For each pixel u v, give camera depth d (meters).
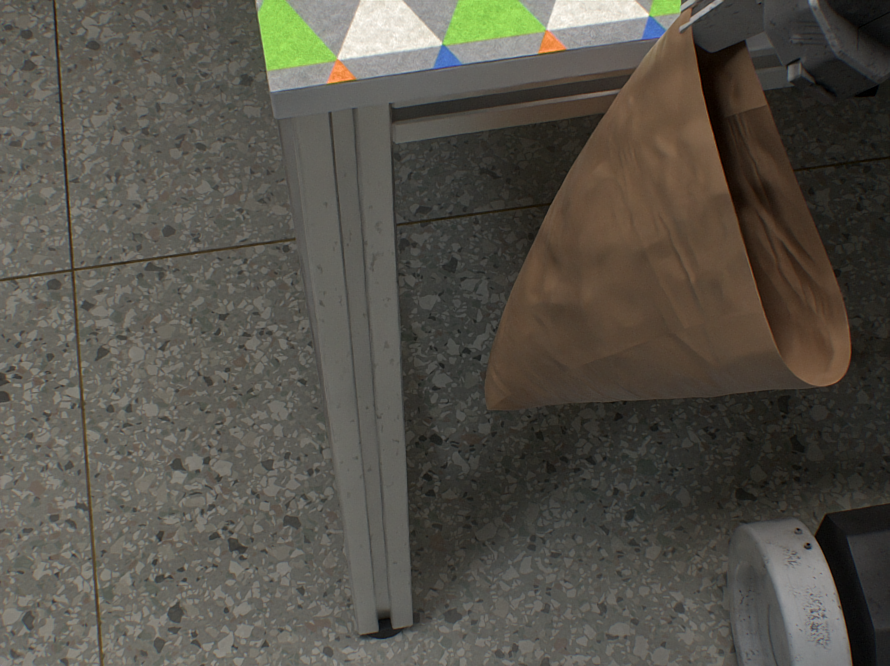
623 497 1.614
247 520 1.601
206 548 1.588
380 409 1.154
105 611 1.558
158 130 1.814
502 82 0.850
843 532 1.374
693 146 0.735
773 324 0.799
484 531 1.597
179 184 1.781
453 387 1.669
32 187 1.778
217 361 1.681
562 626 1.553
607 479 1.623
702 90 0.782
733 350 0.762
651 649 1.543
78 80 1.845
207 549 1.587
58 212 1.764
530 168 1.792
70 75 1.848
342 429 1.170
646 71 0.751
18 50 1.864
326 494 1.614
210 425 1.648
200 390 1.666
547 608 1.561
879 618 1.334
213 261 1.736
